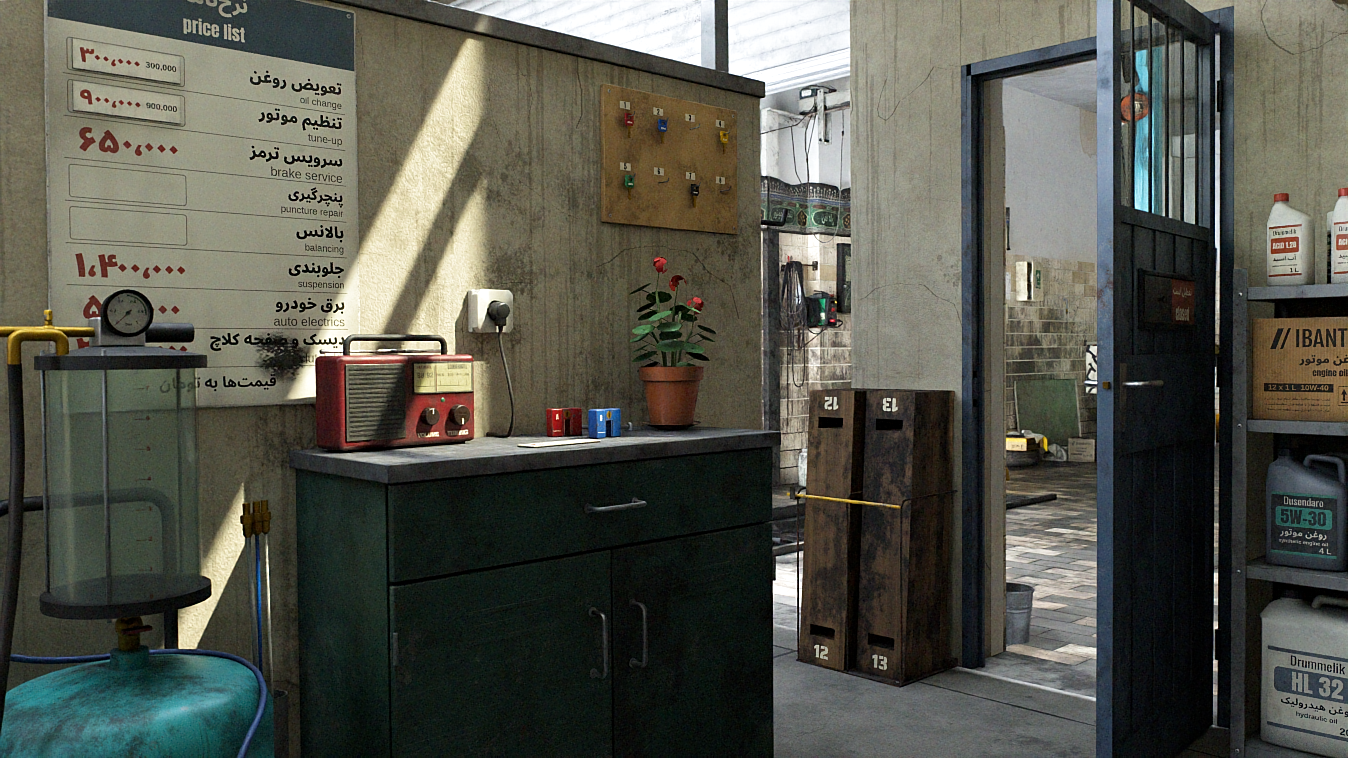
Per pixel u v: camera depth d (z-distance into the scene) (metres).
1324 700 2.743
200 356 1.486
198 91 1.792
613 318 2.415
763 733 2.264
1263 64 3.082
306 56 1.918
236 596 1.851
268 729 1.513
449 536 1.746
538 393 2.278
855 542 3.823
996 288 3.968
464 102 2.148
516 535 1.834
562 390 2.321
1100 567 2.606
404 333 2.064
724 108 2.648
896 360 4.014
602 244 2.392
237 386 1.842
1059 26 3.524
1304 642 2.773
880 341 4.064
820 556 3.883
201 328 1.800
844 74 4.331
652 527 2.045
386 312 2.037
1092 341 12.599
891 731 3.200
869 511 3.787
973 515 3.805
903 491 3.689
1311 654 2.762
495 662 1.808
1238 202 3.140
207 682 1.475
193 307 1.791
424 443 1.956
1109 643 2.596
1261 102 3.088
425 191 2.091
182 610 1.790
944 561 3.809
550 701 1.887
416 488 1.704
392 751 1.694
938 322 3.880
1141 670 2.776
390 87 2.037
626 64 2.420
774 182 8.868
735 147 2.655
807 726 3.250
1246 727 3.154
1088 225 12.543
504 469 1.802
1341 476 2.751
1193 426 3.035
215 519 1.826
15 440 1.350
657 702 2.059
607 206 2.382
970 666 3.816
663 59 2.495
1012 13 3.644
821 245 9.218
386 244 2.036
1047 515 7.317
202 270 1.800
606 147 2.378
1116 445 2.594
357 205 1.988
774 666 3.872
